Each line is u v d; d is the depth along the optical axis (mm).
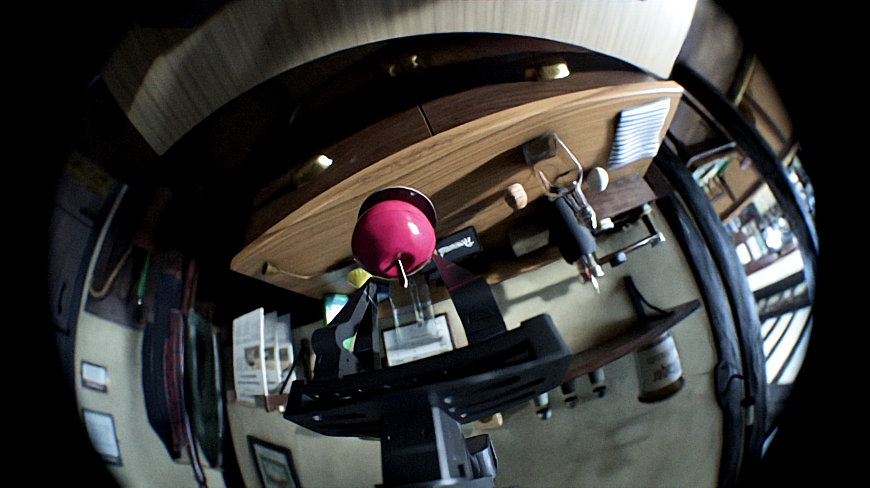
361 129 396
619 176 408
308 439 658
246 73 163
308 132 520
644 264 497
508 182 375
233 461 722
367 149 359
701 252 400
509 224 513
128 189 567
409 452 69
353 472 558
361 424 97
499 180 367
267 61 163
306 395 101
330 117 502
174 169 747
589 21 158
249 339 697
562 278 588
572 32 182
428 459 65
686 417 267
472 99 320
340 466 579
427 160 299
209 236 1288
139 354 501
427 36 566
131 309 535
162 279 662
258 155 979
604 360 337
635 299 476
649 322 387
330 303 628
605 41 183
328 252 447
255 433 751
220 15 78
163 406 421
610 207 401
